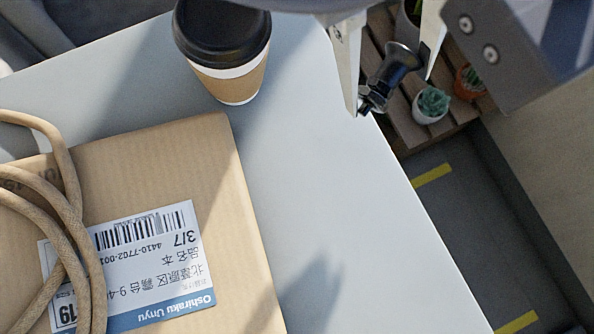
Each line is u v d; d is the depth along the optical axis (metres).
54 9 1.515
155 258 0.329
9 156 0.368
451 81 1.188
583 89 0.954
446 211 1.407
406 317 0.351
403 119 1.157
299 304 0.350
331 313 0.349
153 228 0.334
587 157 1.027
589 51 0.130
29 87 0.382
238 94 0.349
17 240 0.328
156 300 0.322
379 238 0.364
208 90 0.359
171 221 0.335
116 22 1.513
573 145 1.051
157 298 0.322
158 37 0.398
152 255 0.329
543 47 0.129
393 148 1.234
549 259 1.341
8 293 0.319
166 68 0.392
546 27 0.130
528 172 1.253
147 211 0.336
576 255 1.217
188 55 0.291
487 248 1.384
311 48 0.402
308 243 0.361
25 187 0.337
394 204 0.372
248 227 0.338
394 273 0.358
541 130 1.129
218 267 0.330
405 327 0.349
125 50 0.394
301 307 0.349
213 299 0.323
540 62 0.130
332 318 0.348
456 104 1.173
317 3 0.160
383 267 0.359
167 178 0.344
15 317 0.316
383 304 0.352
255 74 0.326
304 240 0.362
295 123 0.385
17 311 0.317
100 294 0.312
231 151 0.352
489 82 0.156
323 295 0.352
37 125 0.357
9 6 0.910
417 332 0.348
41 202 0.335
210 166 0.347
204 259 0.330
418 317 0.351
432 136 1.155
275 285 0.352
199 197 0.341
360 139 0.384
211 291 0.325
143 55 0.394
